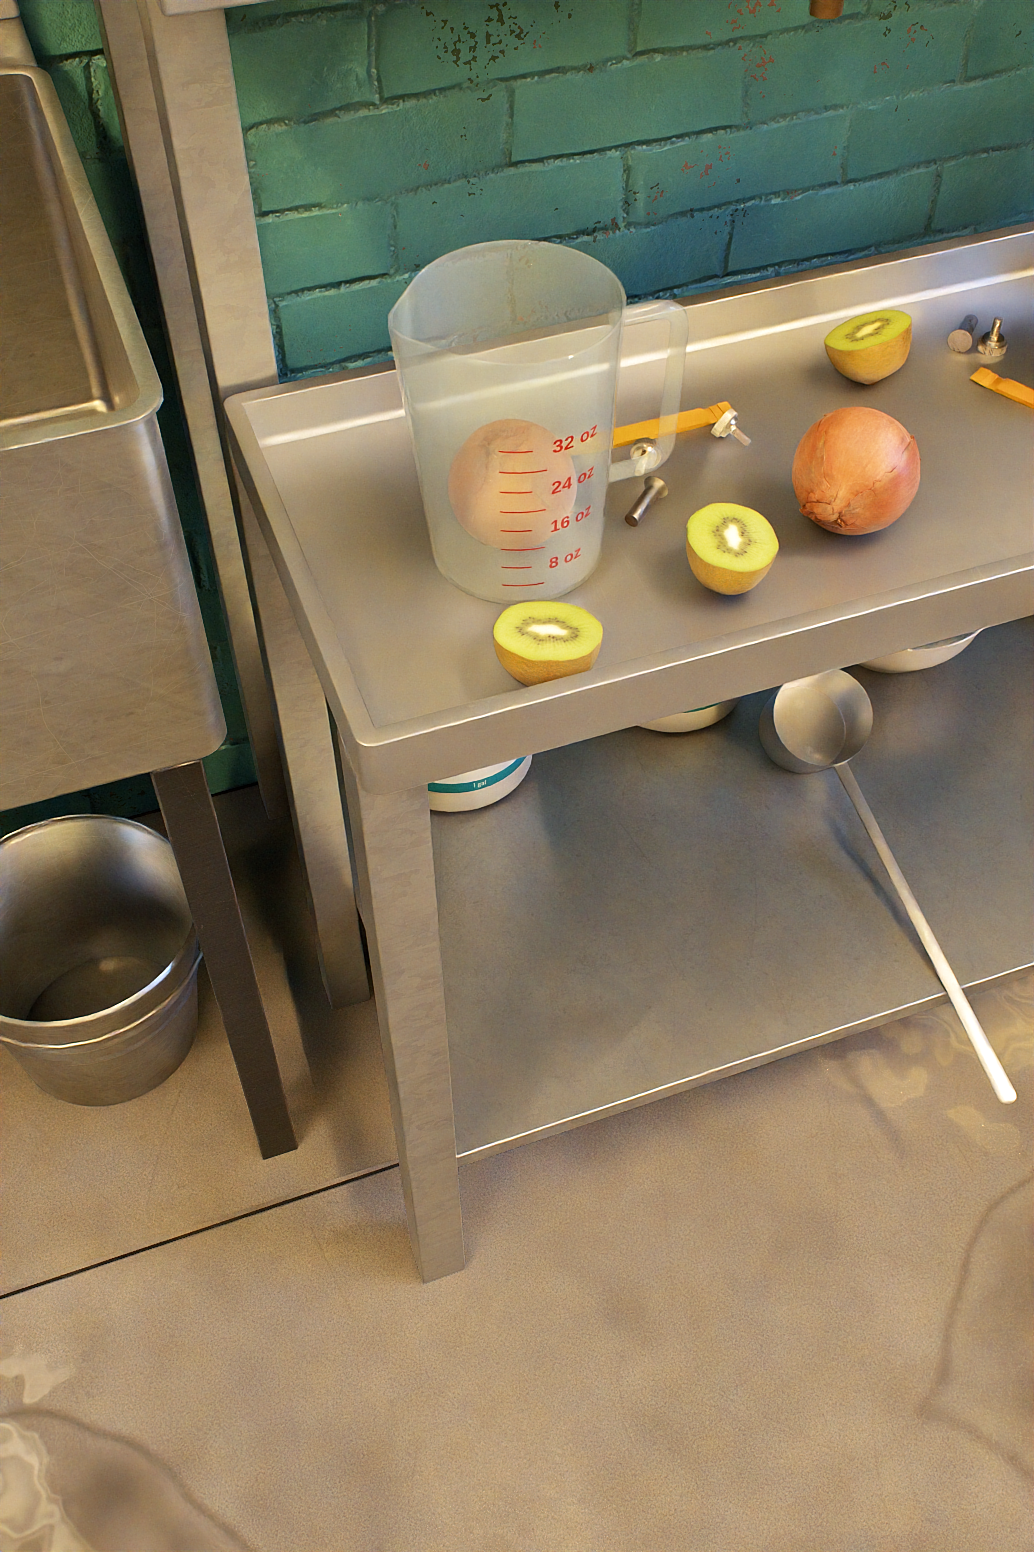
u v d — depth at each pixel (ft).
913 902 4.540
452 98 4.036
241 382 3.211
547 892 4.665
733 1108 4.854
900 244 4.914
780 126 4.443
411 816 2.865
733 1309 4.445
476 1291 4.482
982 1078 4.918
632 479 3.189
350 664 2.853
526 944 4.545
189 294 3.967
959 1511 4.096
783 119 4.429
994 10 4.408
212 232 2.947
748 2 4.128
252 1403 4.283
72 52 3.629
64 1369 4.345
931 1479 4.147
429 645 2.883
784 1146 4.770
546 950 4.531
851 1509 4.100
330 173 4.071
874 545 3.055
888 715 5.120
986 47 4.489
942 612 2.862
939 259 3.551
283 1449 4.204
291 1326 4.419
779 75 4.321
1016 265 3.647
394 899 3.039
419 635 2.900
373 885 2.981
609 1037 4.343
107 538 2.713
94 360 3.864
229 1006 4.074
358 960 4.922
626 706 2.740
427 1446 4.207
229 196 2.906
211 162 2.846
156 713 3.064
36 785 3.095
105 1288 4.493
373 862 2.927
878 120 4.544
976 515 3.111
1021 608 2.940
